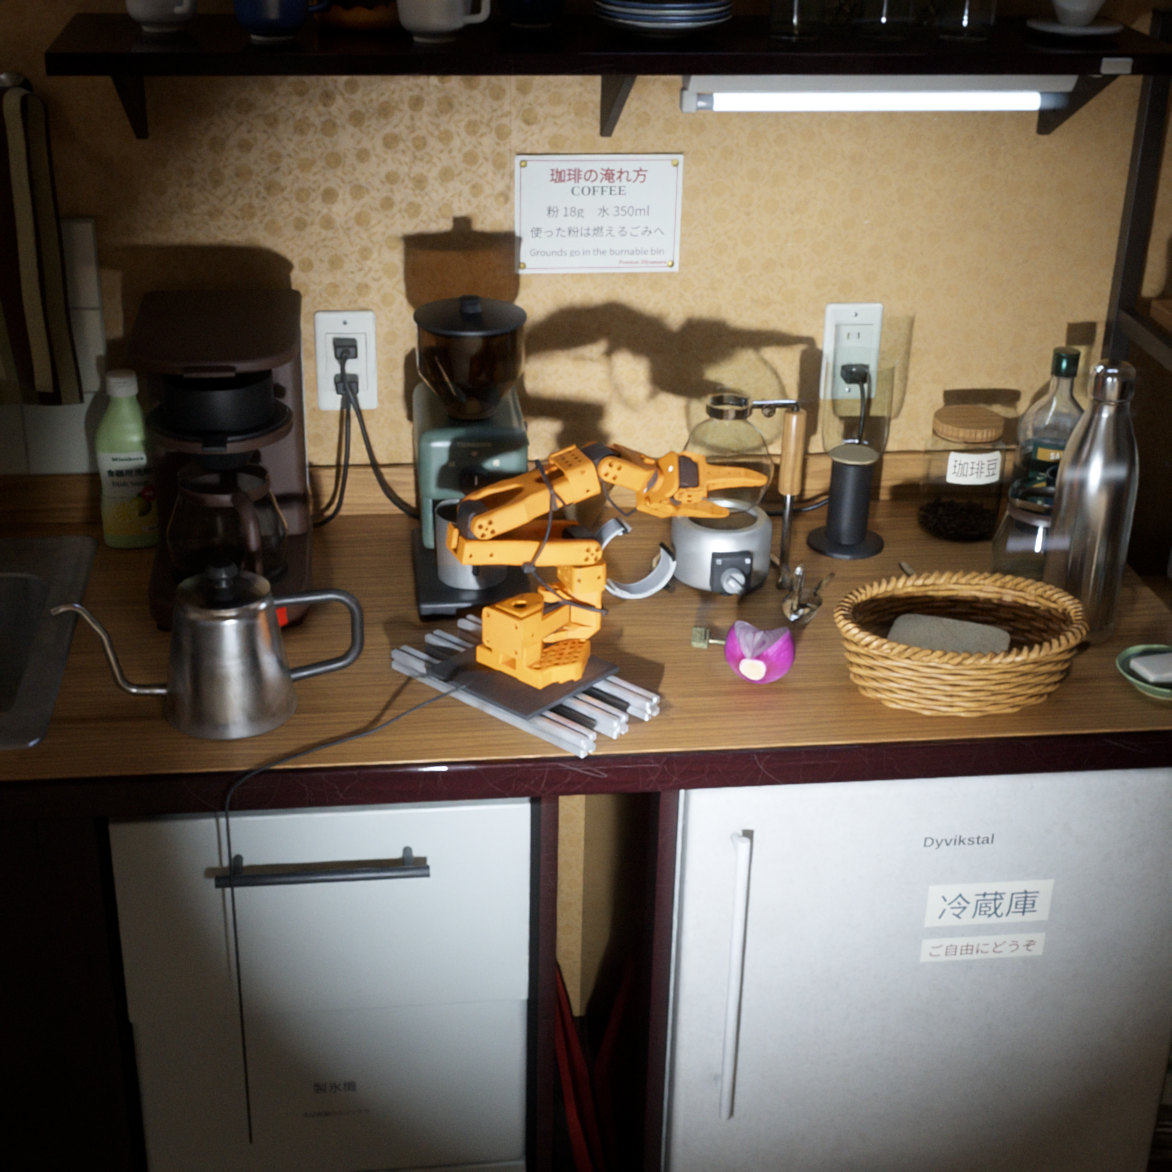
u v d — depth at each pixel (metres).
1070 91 2.024
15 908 1.789
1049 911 1.897
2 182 1.932
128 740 1.745
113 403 2.058
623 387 2.214
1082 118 2.138
